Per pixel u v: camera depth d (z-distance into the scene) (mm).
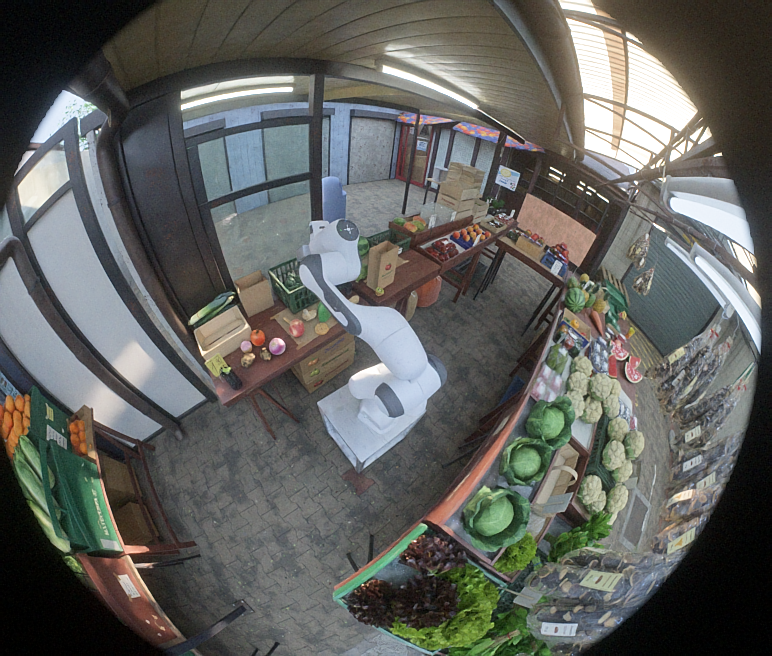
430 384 584
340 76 799
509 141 3519
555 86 426
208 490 1185
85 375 626
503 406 1447
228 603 545
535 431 773
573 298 1435
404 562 488
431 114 2835
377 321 543
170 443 1337
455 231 2113
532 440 694
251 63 483
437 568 454
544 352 1204
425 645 227
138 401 962
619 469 578
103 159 272
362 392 854
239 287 1224
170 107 400
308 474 1439
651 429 1473
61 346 428
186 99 710
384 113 4684
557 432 731
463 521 611
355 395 873
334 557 1032
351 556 1049
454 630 238
